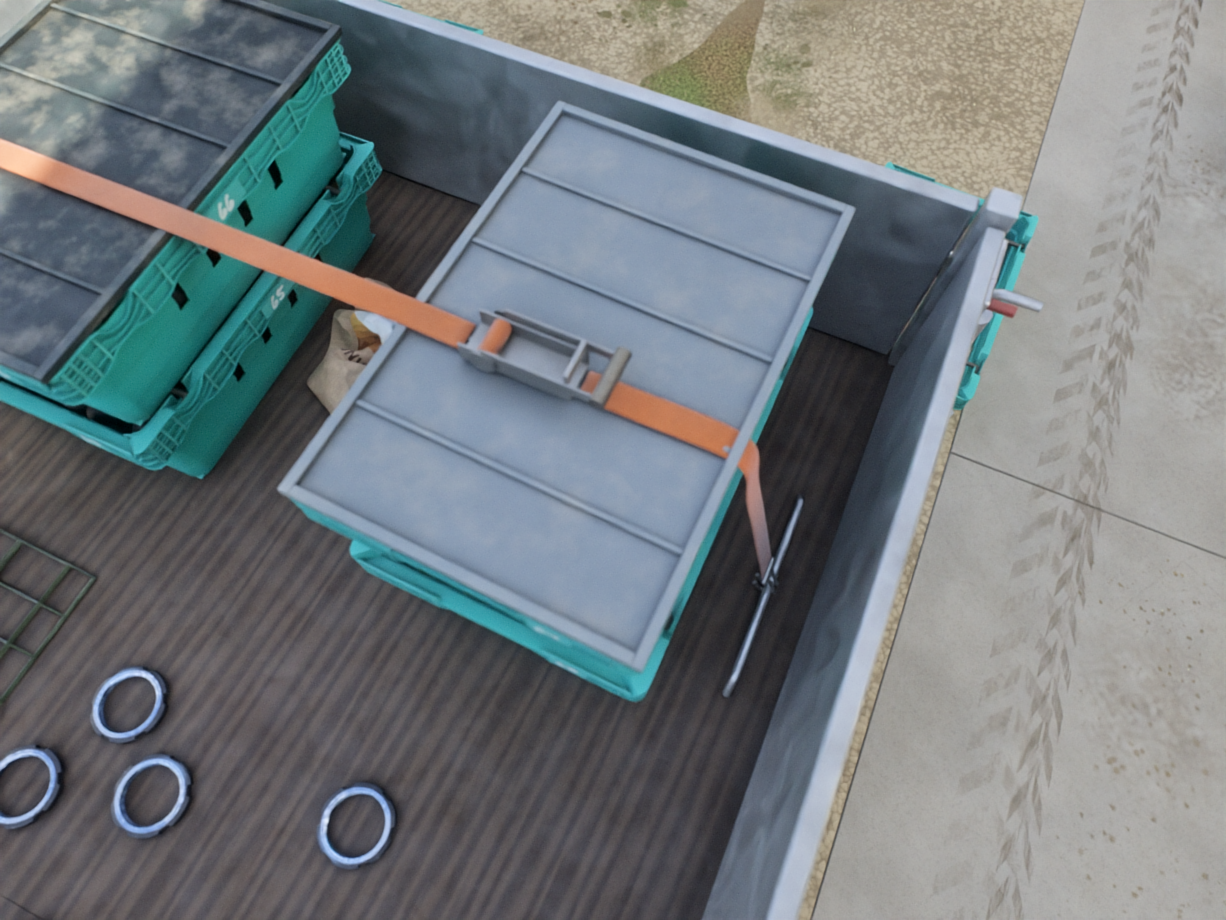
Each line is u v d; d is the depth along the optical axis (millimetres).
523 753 1042
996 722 1637
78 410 1099
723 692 1072
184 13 1066
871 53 2485
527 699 1071
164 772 1029
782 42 2503
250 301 1103
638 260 896
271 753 1039
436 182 1424
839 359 1303
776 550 1163
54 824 1002
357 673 1084
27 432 1234
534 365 827
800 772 760
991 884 1512
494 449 795
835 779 708
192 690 1072
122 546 1157
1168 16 2568
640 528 760
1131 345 2032
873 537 879
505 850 994
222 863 985
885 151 2312
